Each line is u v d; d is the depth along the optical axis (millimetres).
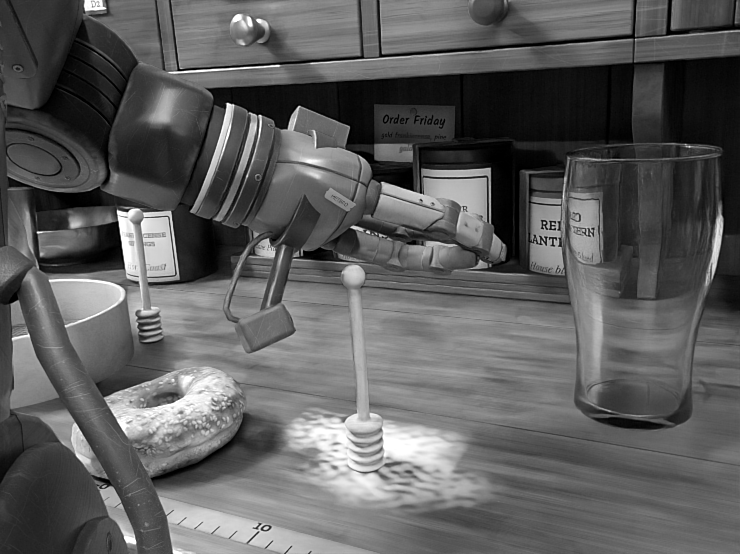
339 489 370
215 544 332
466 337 573
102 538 137
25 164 337
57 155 328
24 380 489
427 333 587
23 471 124
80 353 511
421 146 681
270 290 371
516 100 742
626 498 350
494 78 747
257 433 434
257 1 600
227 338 602
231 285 368
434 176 671
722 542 315
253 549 327
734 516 332
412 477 377
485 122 762
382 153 823
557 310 625
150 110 335
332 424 440
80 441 391
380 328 605
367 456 382
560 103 724
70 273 854
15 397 489
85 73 327
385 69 565
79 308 632
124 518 356
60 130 315
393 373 511
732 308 606
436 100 780
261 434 433
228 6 613
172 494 375
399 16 550
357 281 359
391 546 323
